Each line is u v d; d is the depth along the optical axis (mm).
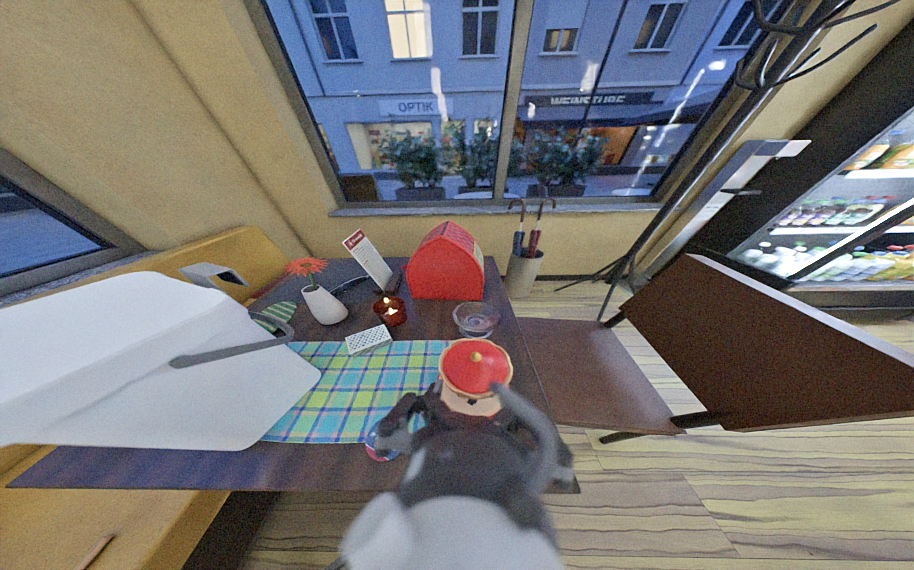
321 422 301
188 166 852
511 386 342
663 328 560
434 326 464
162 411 185
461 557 63
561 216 1307
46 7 560
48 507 396
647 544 573
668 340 542
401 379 356
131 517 382
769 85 652
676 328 528
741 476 687
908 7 710
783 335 359
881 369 274
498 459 104
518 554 66
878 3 704
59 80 577
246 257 983
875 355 279
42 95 552
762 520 606
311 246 1498
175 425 196
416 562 63
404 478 107
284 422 302
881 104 782
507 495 78
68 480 253
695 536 583
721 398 422
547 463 77
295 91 984
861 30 748
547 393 562
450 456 103
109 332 168
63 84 582
